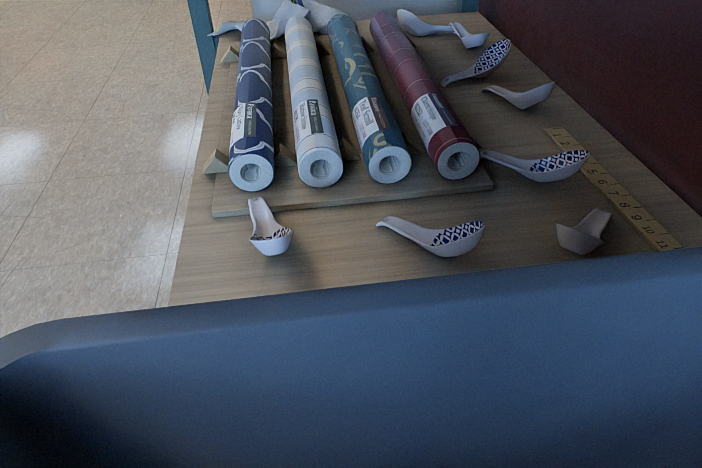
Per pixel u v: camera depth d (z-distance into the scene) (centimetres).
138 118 142.6
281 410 17.9
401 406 18.7
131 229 104.2
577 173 68.3
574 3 88.6
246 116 69.5
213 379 16.6
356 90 76.3
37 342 15.2
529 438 20.9
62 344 15.1
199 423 17.8
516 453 21.5
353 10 143.4
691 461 23.7
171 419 17.5
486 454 21.2
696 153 65.0
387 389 18.0
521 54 101.2
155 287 91.1
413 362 17.3
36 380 15.4
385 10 144.5
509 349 17.6
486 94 87.8
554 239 58.1
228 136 77.0
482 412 19.5
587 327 17.4
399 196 64.5
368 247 58.0
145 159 125.4
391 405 18.5
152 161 124.6
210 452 18.8
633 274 16.6
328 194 64.5
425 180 66.3
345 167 69.3
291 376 17.0
